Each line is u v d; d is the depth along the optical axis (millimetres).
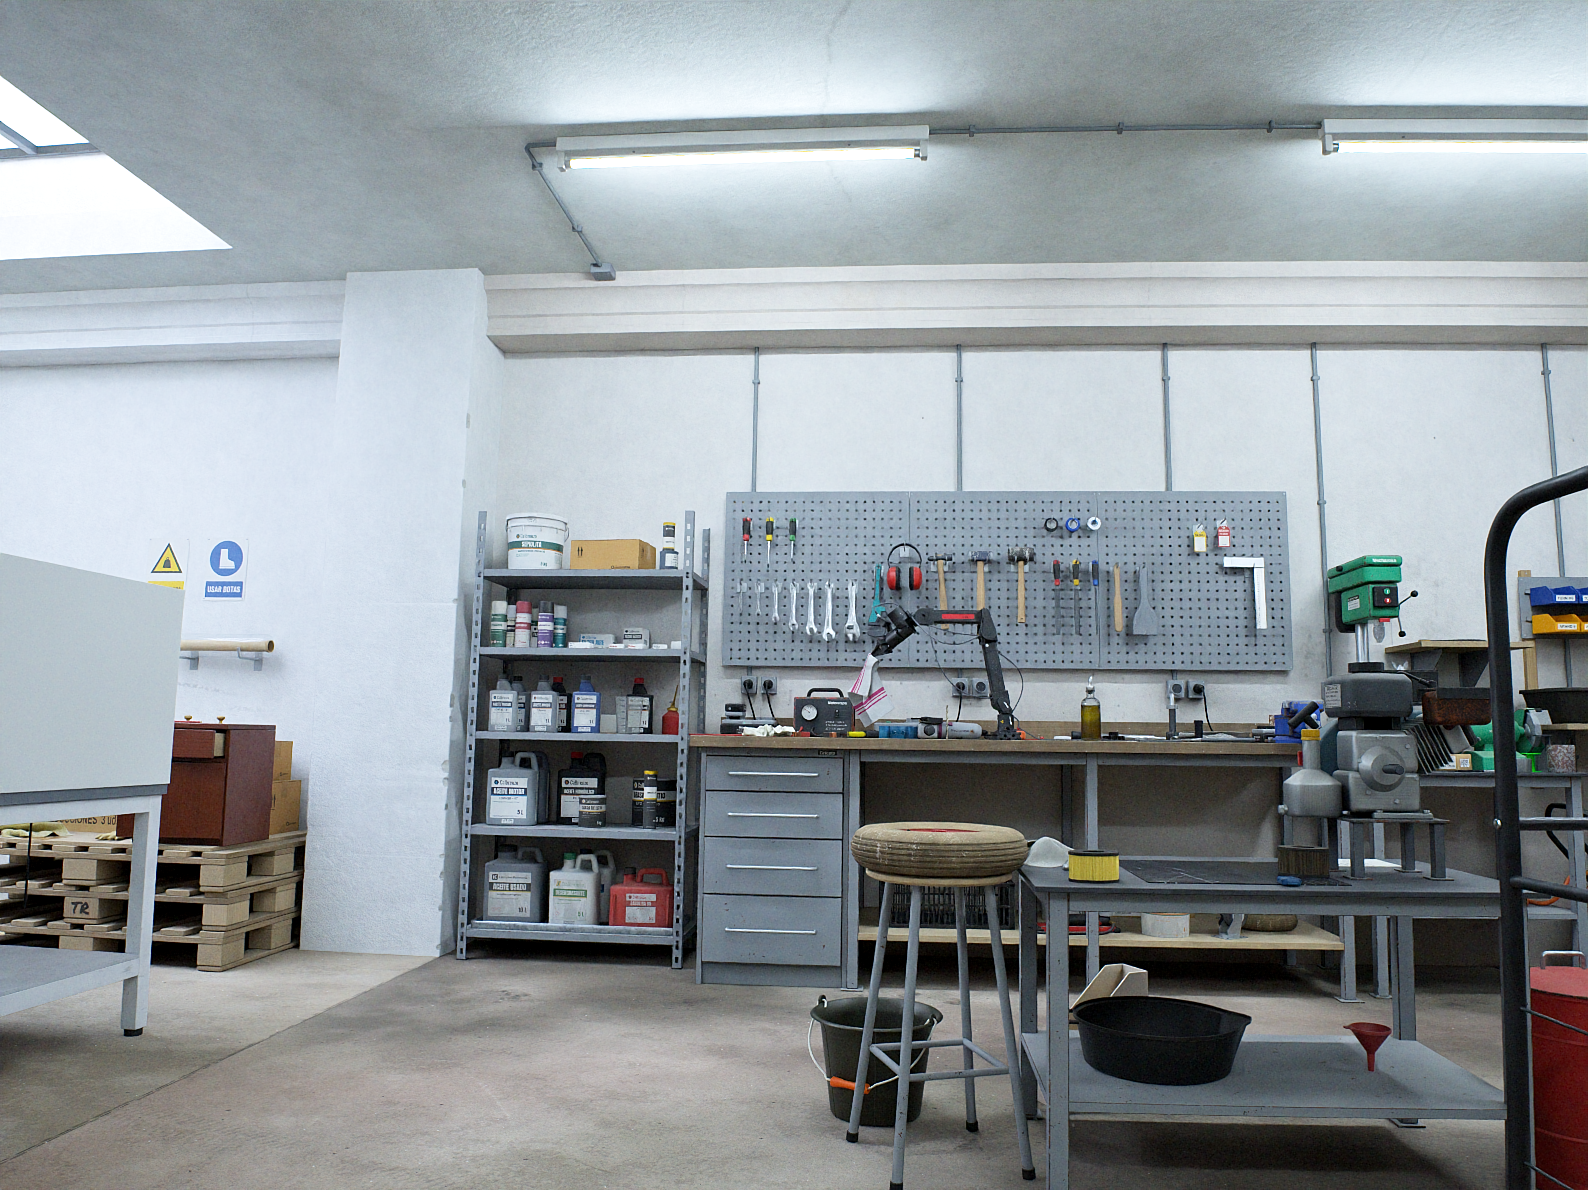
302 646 4881
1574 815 3789
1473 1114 2031
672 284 4654
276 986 3706
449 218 4185
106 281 4777
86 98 3345
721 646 4725
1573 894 1377
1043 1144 2398
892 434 4781
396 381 4608
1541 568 4482
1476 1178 2181
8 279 4745
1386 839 4399
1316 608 4539
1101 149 3620
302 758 4815
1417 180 3749
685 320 4694
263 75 3240
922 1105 2653
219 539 4977
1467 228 4090
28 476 5104
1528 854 4344
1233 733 4281
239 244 4411
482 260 4566
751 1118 2545
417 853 4345
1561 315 4390
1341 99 3282
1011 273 4526
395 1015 3383
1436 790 4407
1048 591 4593
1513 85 3167
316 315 4828
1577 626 4244
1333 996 3779
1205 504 4585
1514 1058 1484
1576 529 4490
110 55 3124
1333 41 3003
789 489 4788
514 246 4430
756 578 4702
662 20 2988
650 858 4635
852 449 4787
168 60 3156
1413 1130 2467
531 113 3456
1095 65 3157
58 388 5150
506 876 4337
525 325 4752
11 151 4578
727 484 4813
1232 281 4481
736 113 3448
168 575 4976
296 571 4928
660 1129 2460
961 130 3499
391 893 4333
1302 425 4640
